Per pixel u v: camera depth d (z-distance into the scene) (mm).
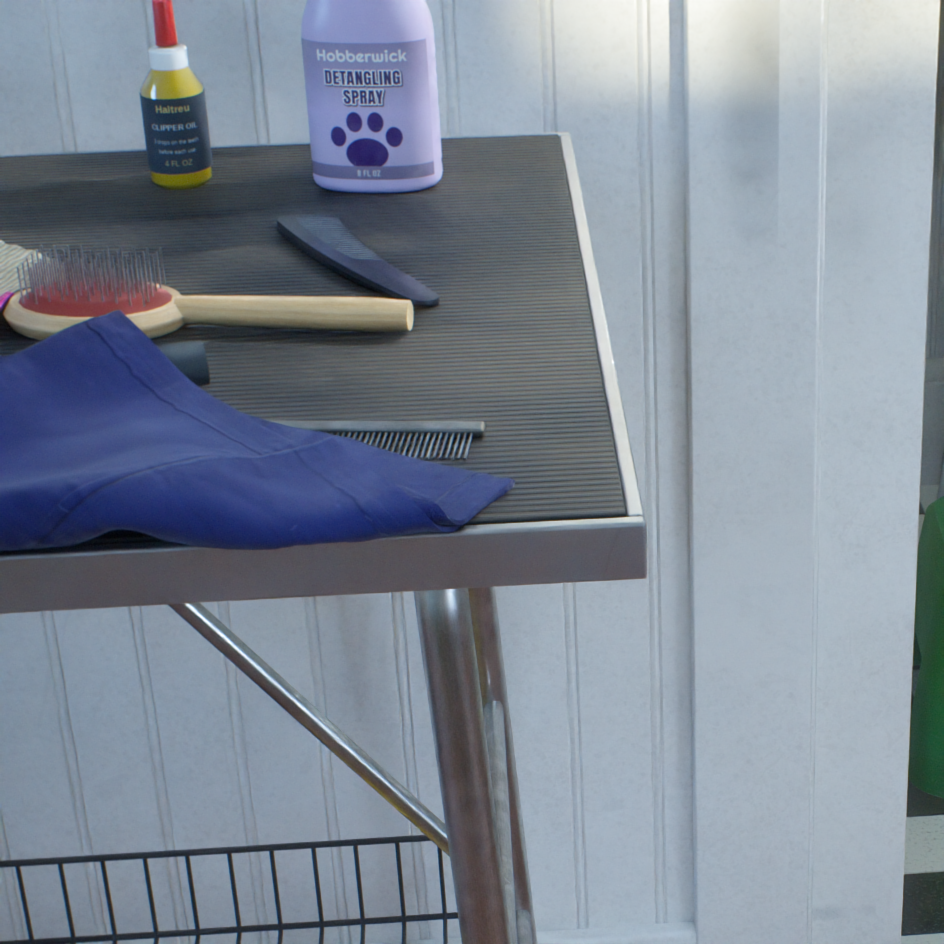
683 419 1668
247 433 1033
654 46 1532
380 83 1340
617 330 1628
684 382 1654
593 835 1837
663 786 1823
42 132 1511
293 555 968
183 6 1482
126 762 1754
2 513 937
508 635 1739
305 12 1335
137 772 1760
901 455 1744
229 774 1770
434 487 996
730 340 1623
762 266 1599
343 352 1150
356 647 1729
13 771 1746
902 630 1819
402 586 981
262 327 1175
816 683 1793
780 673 1762
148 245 1296
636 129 1558
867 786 1888
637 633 1751
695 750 1789
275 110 1523
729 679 1760
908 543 1782
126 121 1514
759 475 1678
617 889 1865
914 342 1699
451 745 1089
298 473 980
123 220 1335
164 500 945
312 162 1378
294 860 1815
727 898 1860
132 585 966
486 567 981
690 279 1598
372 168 1365
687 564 1727
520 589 1721
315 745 1766
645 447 1678
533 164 1428
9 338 1169
